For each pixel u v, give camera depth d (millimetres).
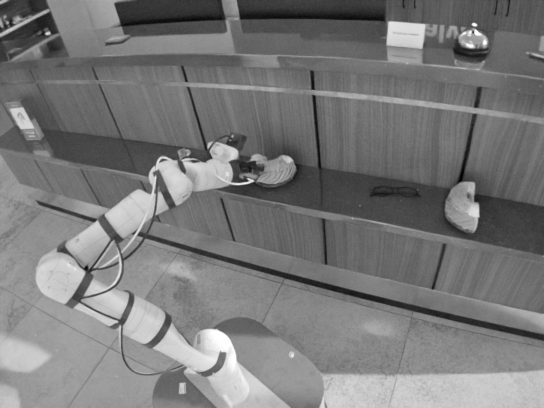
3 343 1726
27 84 1583
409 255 1329
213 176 932
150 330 820
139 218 811
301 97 1079
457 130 944
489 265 1200
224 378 986
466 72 790
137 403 1449
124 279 1950
